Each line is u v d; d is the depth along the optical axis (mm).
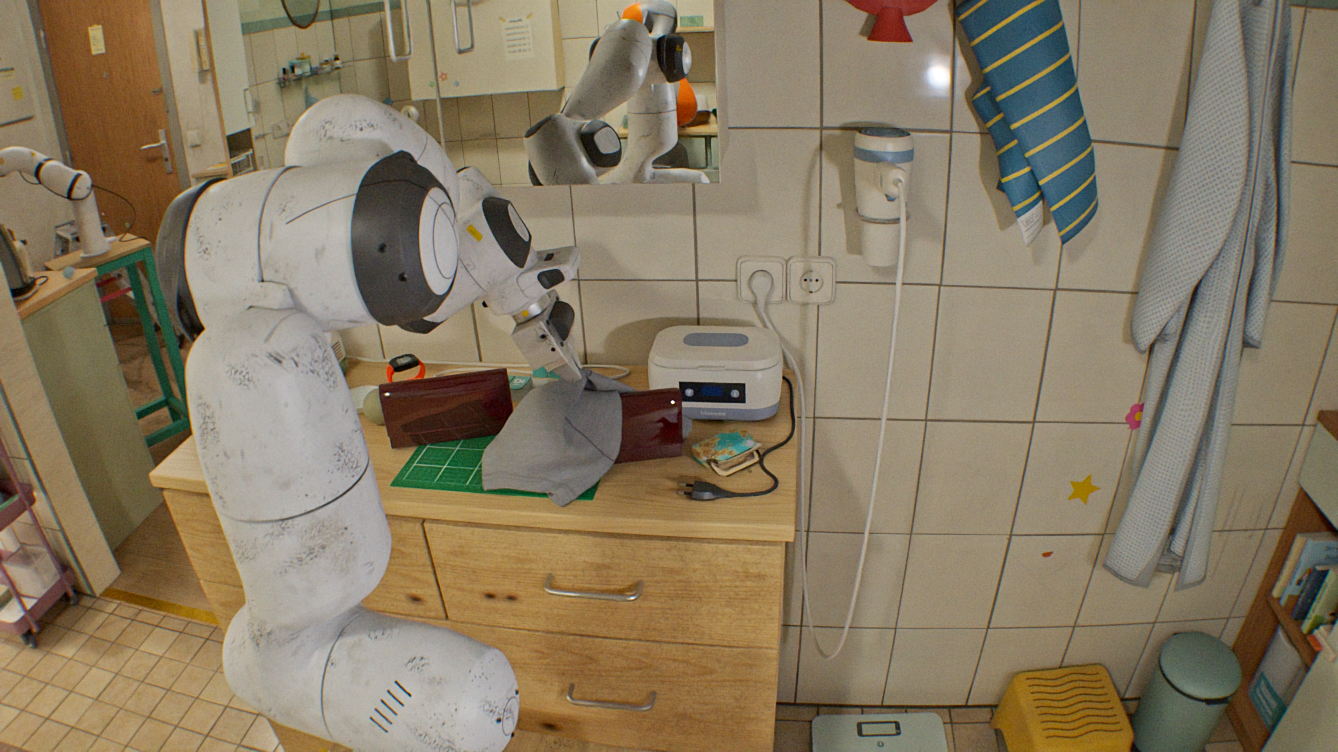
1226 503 1361
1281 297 1166
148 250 2557
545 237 1345
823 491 1484
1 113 3402
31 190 3696
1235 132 942
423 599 1159
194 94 3532
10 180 3540
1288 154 944
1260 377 1237
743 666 1118
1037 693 1501
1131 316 1238
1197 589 1461
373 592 1172
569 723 1238
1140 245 1182
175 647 1927
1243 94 922
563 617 1126
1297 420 1258
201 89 3516
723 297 1345
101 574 2116
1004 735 1520
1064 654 1587
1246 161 947
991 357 1315
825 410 1409
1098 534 1439
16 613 1860
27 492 1865
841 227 1260
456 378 1170
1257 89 911
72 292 2130
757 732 1182
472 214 856
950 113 1151
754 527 998
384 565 512
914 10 1053
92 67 3535
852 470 1455
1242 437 1294
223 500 439
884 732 1630
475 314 1431
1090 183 1064
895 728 1637
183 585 2167
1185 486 1234
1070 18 1049
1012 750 1469
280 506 439
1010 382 1329
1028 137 1040
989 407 1356
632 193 1288
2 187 3491
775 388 1193
